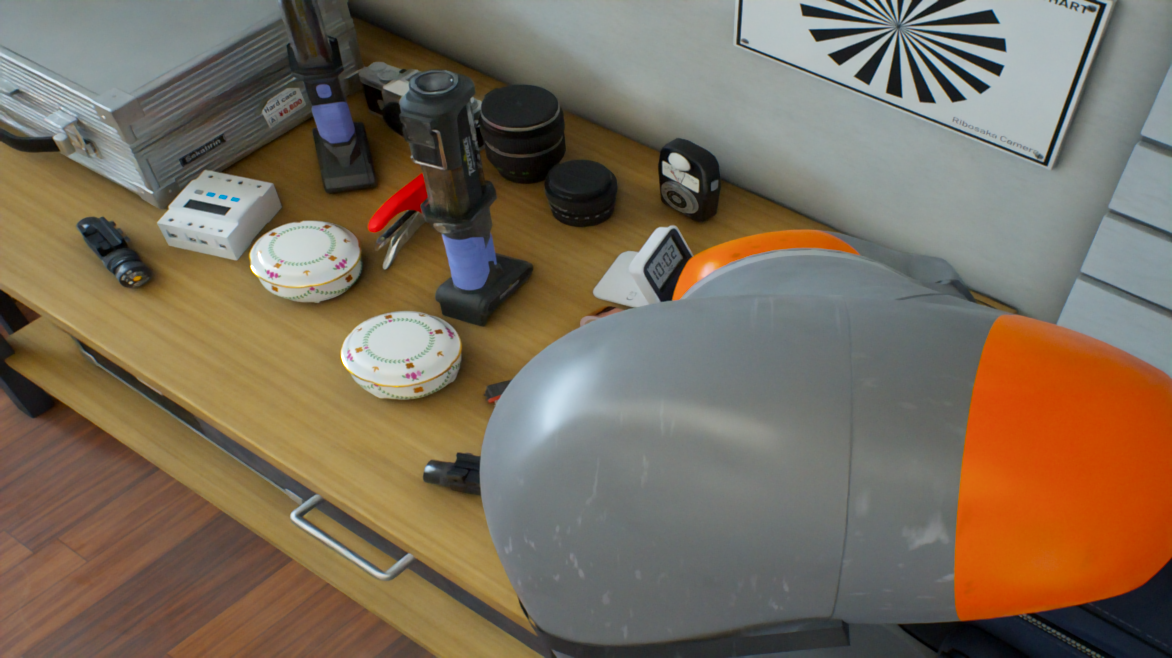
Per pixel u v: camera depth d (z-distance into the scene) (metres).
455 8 1.583
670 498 0.459
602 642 0.502
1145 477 0.455
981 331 0.479
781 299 0.501
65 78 1.416
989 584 0.454
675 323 0.489
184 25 1.465
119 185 1.546
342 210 1.502
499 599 1.181
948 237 1.350
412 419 1.311
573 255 1.440
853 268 0.656
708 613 0.481
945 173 1.284
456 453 1.283
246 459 1.427
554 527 0.481
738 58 1.343
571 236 1.458
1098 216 1.205
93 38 1.458
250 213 1.453
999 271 1.342
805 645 0.483
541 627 0.519
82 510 2.158
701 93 1.420
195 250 1.470
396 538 1.232
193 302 1.424
